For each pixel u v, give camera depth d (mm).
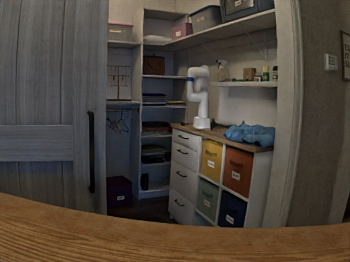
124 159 3243
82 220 500
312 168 1368
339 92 1411
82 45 870
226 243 409
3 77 816
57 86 873
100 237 438
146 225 490
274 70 1641
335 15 1371
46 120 870
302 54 1246
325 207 1476
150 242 426
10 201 554
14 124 838
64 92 881
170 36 3299
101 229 468
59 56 867
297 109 1259
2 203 537
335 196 1509
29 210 521
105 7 881
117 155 3213
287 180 1286
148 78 3255
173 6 3282
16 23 813
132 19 3140
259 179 1406
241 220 1458
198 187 1989
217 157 1761
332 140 1418
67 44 871
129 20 3130
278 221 1312
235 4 1675
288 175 1283
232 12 1722
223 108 2396
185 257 376
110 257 376
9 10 801
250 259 352
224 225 1623
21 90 838
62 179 947
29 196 867
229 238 425
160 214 2600
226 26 1855
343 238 349
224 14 1817
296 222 1376
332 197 1494
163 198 3027
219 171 1733
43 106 864
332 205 1509
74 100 877
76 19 856
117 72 3138
